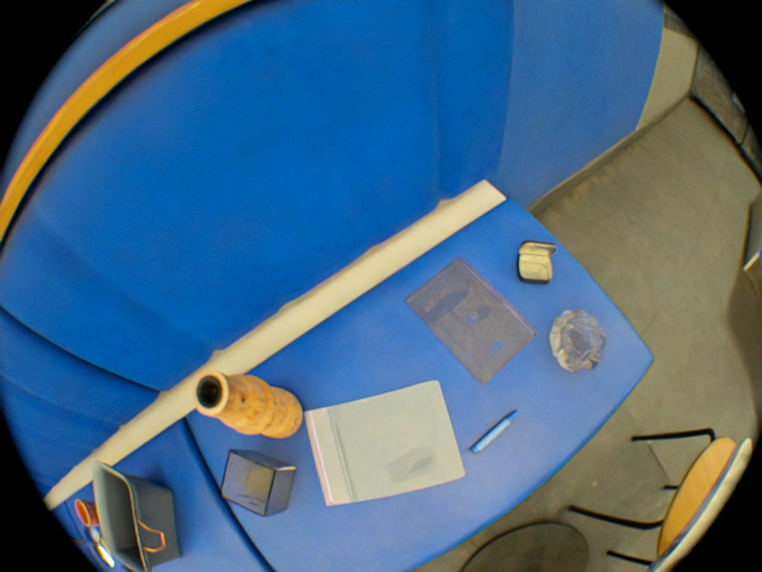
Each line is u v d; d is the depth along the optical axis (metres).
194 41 0.170
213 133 0.248
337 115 0.319
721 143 1.258
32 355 0.221
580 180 1.140
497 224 0.590
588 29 0.475
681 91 1.293
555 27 0.441
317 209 0.406
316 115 0.303
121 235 0.251
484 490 0.408
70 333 0.265
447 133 0.439
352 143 0.359
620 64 0.656
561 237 1.083
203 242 0.332
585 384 0.449
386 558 0.377
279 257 0.429
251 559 0.386
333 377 0.509
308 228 0.422
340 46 0.249
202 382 0.317
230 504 0.434
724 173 1.133
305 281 0.506
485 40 0.321
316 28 0.223
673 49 0.739
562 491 0.743
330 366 0.517
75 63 0.123
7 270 0.143
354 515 0.413
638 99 0.932
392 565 0.371
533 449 0.422
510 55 0.363
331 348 0.530
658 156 1.213
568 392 0.449
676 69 0.943
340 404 0.489
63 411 0.320
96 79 0.121
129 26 0.146
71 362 0.295
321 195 0.392
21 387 0.211
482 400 0.465
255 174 0.314
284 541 0.400
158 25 0.134
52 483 0.367
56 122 0.114
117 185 0.214
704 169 1.156
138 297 0.318
